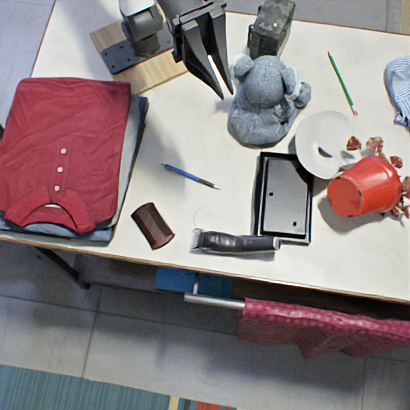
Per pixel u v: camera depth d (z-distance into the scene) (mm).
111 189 1035
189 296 1154
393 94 1174
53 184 1064
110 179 1040
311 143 1129
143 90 1203
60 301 1804
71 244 1101
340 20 2155
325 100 1201
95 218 1033
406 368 1718
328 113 1144
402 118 1153
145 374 1724
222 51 758
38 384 1714
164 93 1213
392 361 1725
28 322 1783
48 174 1071
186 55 777
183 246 1097
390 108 1192
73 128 1099
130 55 1220
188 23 717
